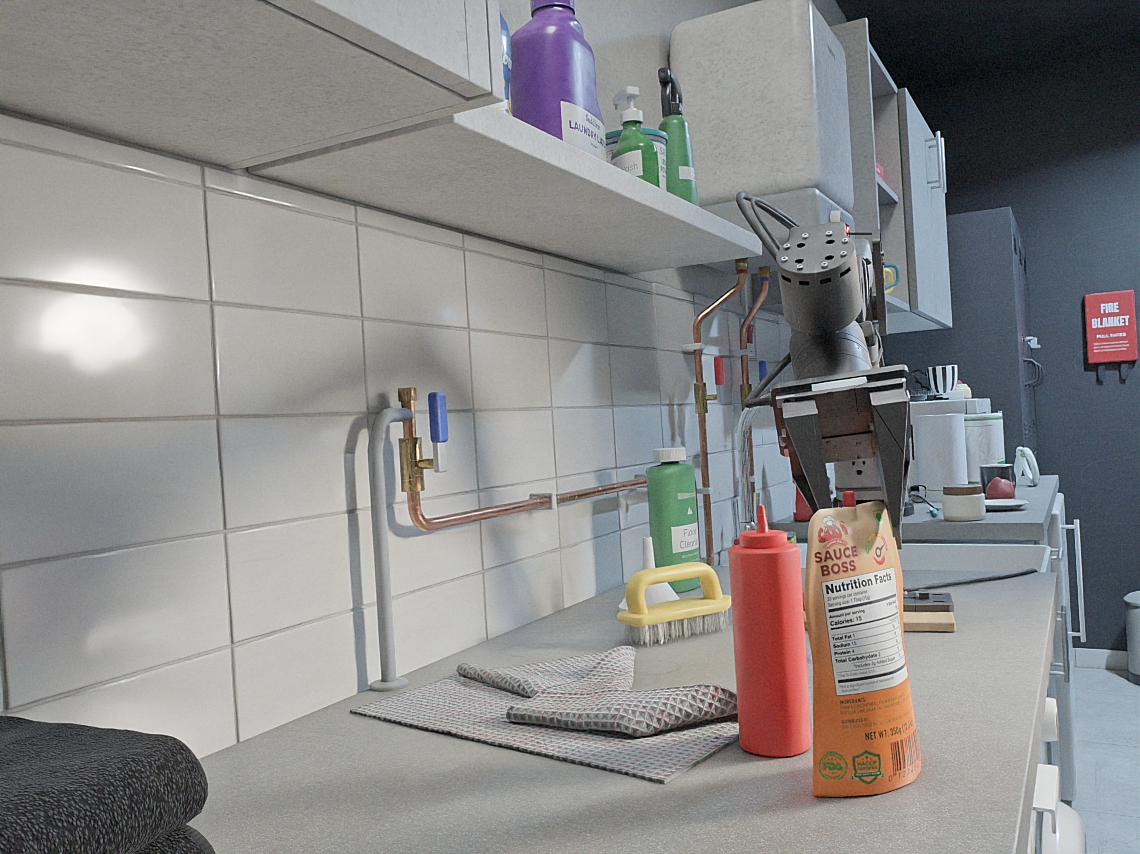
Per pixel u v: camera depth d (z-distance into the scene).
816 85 1.723
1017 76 4.100
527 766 0.738
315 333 0.965
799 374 0.765
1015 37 3.729
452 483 1.160
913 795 0.639
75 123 0.737
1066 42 3.814
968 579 1.362
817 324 0.748
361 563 1.008
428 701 0.921
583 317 1.488
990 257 3.279
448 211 1.105
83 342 0.740
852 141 2.158
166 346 0.807
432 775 0.730
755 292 2.277
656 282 1.768
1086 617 4.040
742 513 1.947
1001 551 1.974
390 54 0.645
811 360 0.757
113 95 0.684
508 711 0.838
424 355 1.123
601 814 0.639
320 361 0.969
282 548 0.911
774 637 0.722
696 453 1.888
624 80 1.686
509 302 1.297
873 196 2.140
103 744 0.536
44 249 0.716
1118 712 3.449
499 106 1.055
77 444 0.731
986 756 0.702
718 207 1.790
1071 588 4.063
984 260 3.289
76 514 0.728
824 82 1.779
